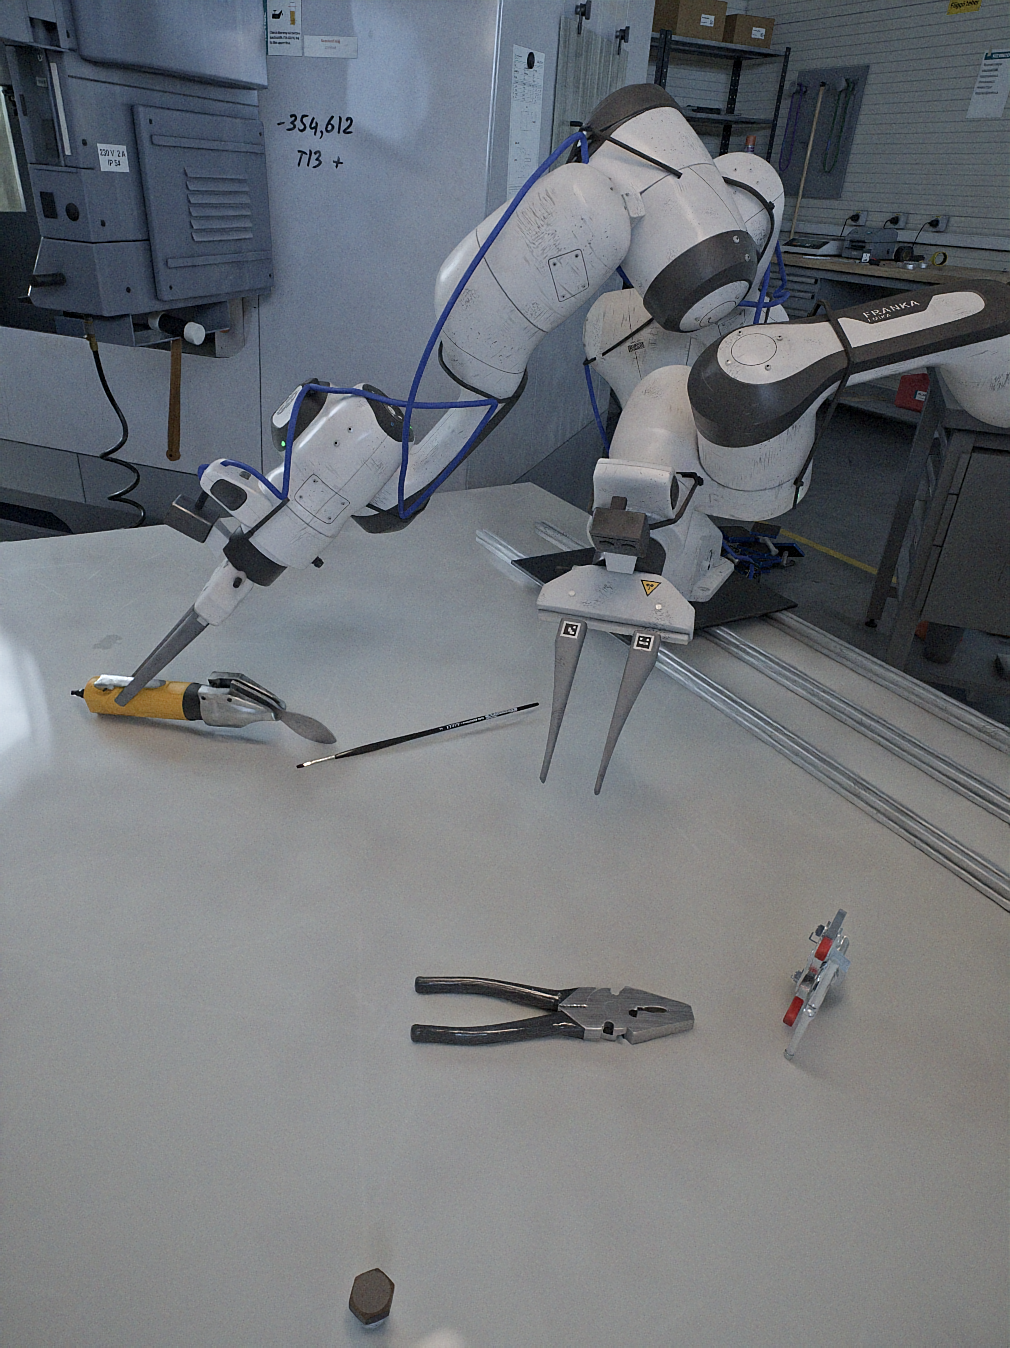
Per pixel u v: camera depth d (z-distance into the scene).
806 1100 0.605
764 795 0.903
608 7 2.431
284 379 2.237
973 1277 0.516
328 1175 0.543
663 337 1.102
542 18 2.024
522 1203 0.534
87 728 0.946
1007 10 4.807
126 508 2.558
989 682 2.216
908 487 2.771
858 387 5.626
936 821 0.882
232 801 0.850
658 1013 0.645
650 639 0.746
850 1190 0.554
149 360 2.352
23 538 2.909
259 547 0.877
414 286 2.047
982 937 0.747
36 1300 0.481
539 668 1.113
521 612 1.254
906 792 0.922
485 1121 0.578
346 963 0.685
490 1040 0.624
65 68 1.495
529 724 0.997
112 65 1.578
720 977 0.693
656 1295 0.496
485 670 1.101
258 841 0.802
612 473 0.733
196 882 0.753
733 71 6.221
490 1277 0.499
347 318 2.127
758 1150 0.572
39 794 0.846
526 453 2.574
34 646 1.095
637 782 0.911
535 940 0.715
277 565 0.893
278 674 1.066
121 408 2.433
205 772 0.888
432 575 1.354
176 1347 0.465
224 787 0.868
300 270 2.127
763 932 0.737
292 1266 0.499
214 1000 0.649
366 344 2.133
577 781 0.907
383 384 2.152
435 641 1.163
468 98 1.877
